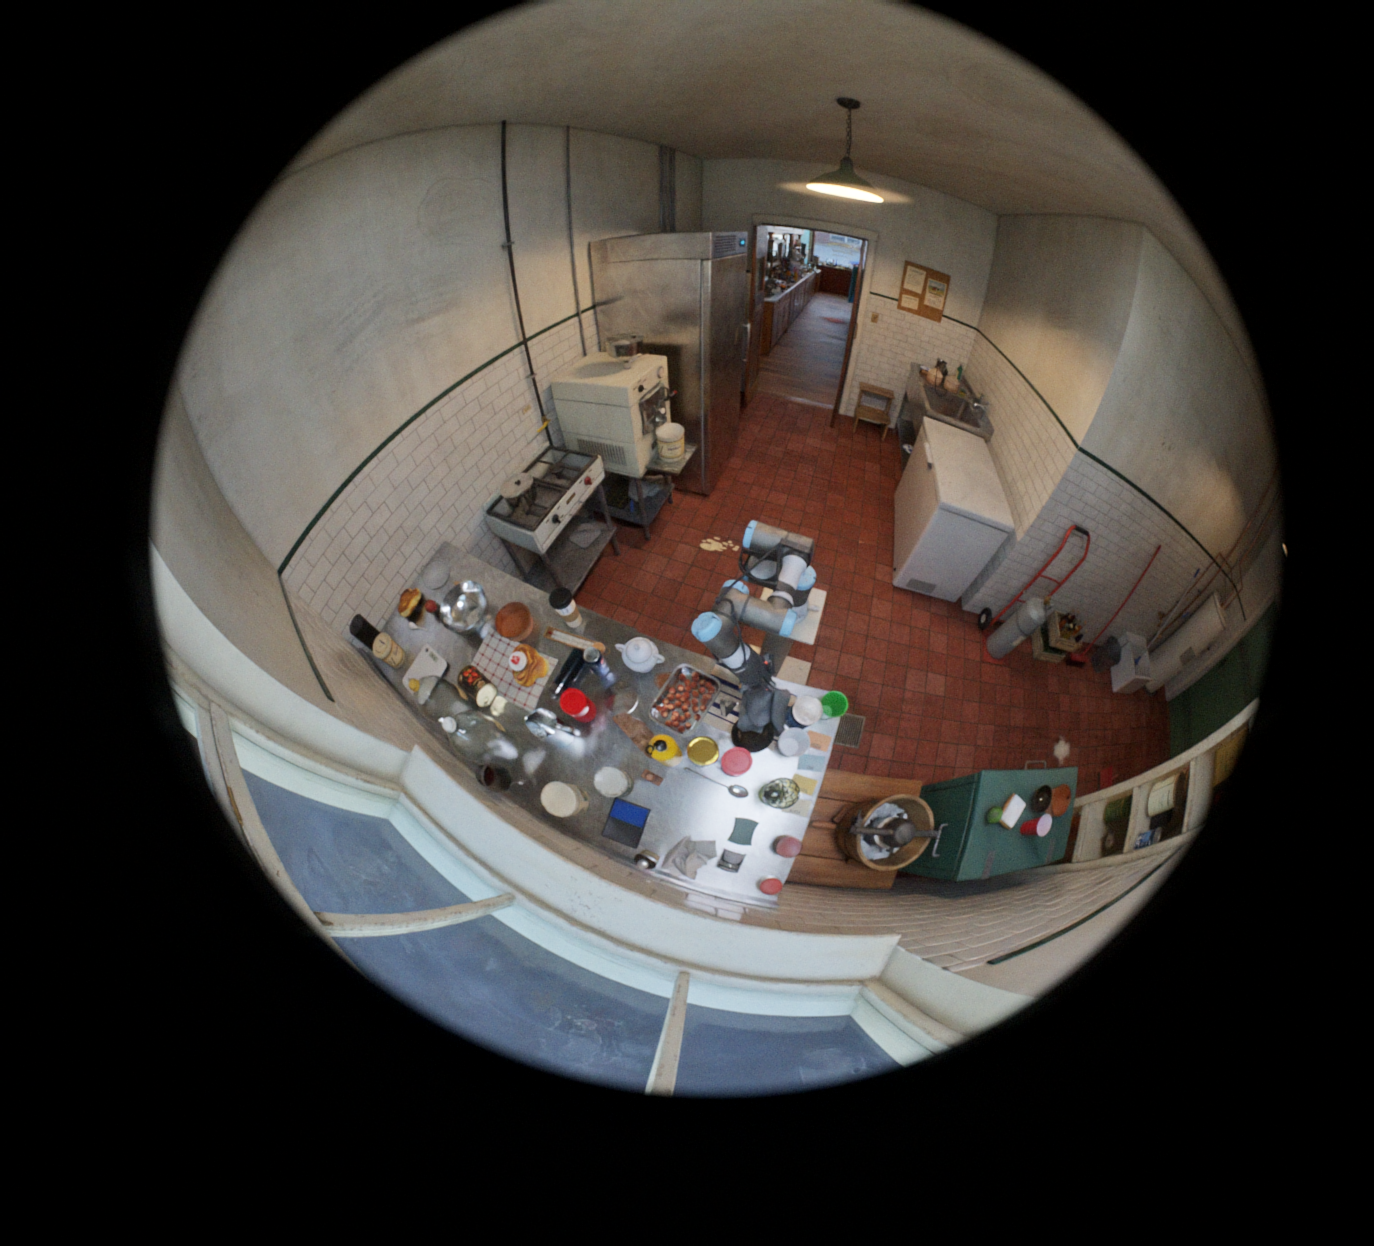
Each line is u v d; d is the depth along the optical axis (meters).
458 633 1.075
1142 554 1.152
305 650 0.402
